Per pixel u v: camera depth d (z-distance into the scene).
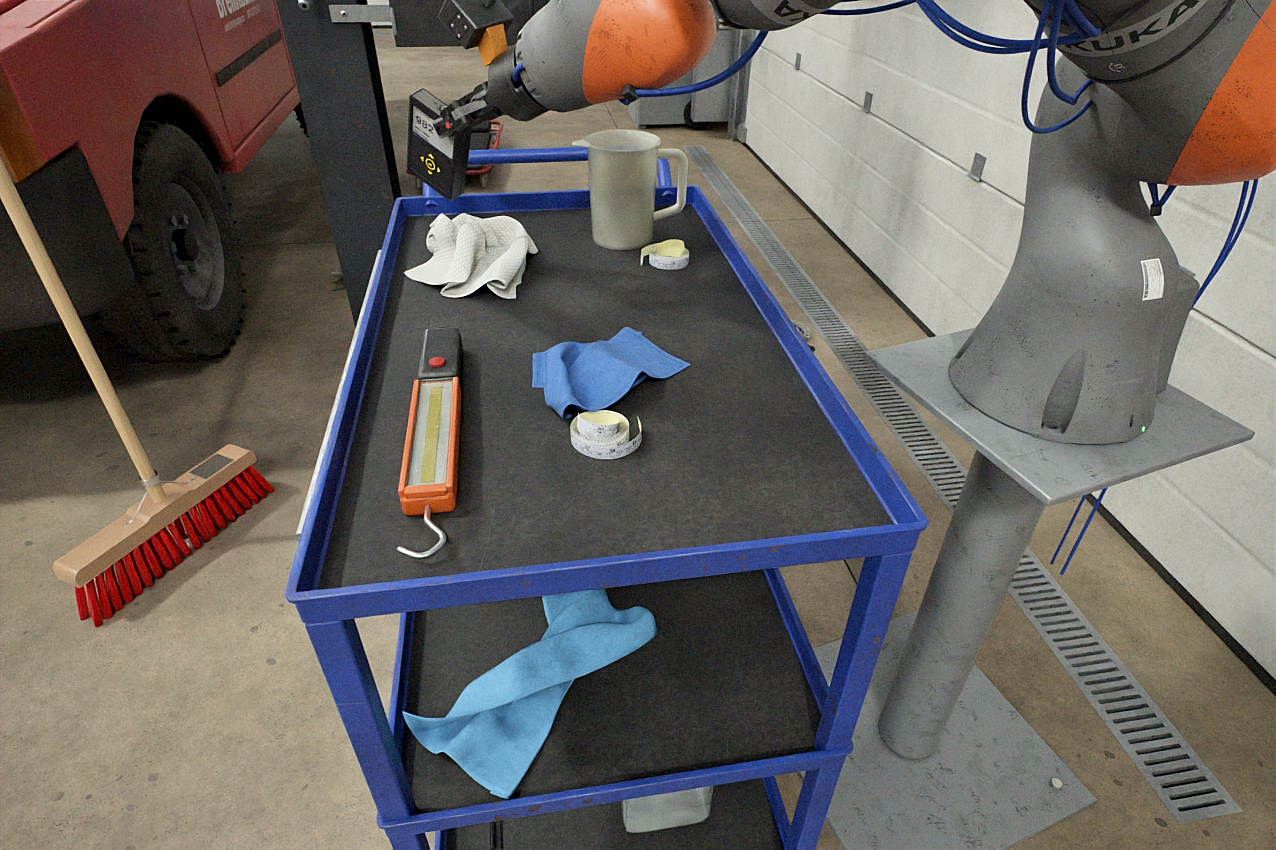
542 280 1.037
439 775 0.809
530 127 4.945
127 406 2.286
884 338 2.712
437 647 0.944
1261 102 0.629
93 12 1.831
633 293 1.009
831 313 2.872
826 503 0.672
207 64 2.518
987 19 2.228
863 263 3.182
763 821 1.108
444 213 1.236
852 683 0.738
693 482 0.692
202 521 1.886
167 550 1.801
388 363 0.853
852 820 1.297
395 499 0.666
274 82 3.229
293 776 1.356
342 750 1.398
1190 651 1.614
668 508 0.663
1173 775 1.386
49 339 2.605
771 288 3.032
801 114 3.705
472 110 0.829
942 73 2.480
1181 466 1.692
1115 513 1.899
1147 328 0.816
